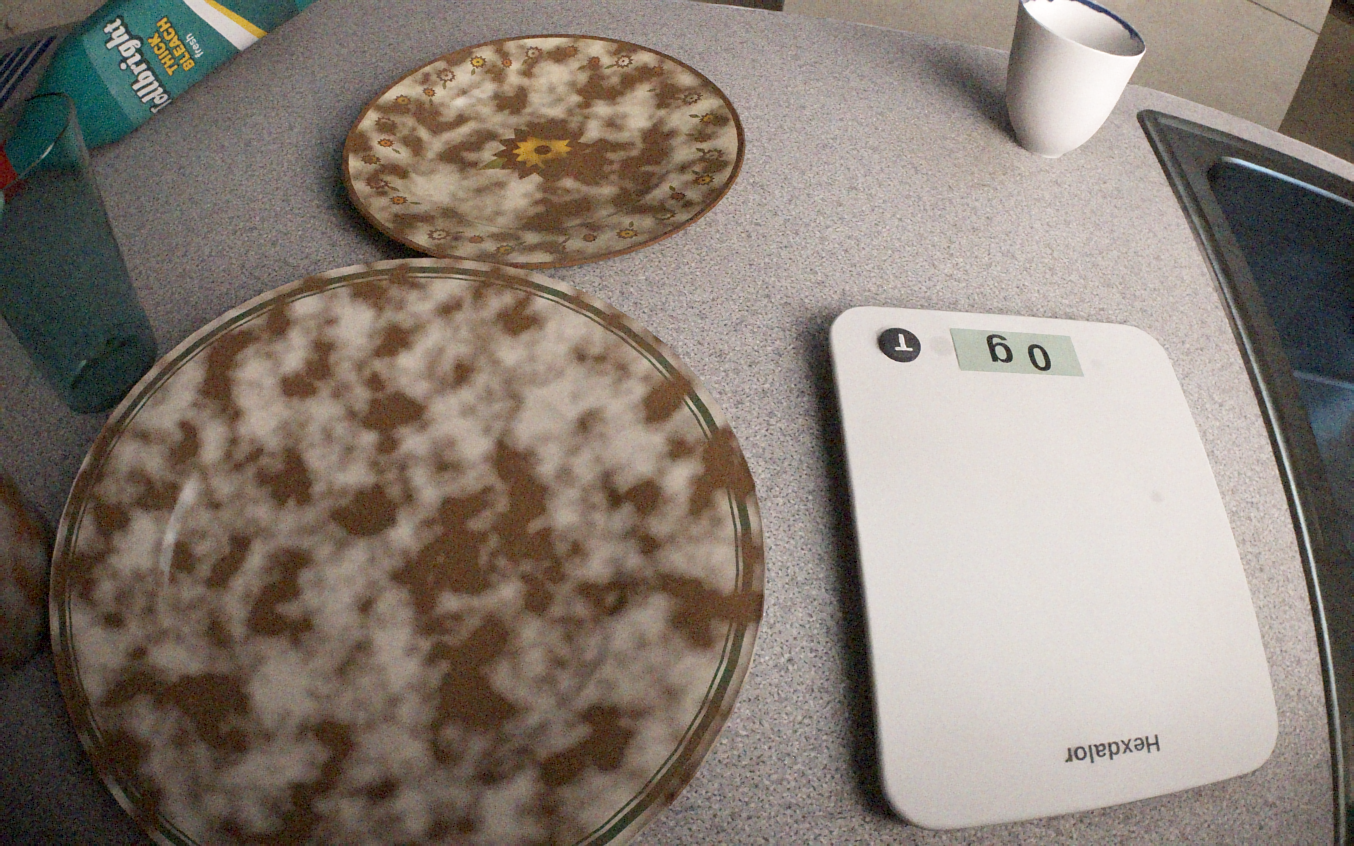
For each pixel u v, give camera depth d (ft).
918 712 0.851
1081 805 0.783
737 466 1.004
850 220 1.412
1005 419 1.097
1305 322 2.004
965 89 1.720
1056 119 1.457
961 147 1.577
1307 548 1.040
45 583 0.849
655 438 1.049
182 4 1.336
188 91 1.608
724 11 1.852
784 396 1.175
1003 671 0.881
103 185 1.408
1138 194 1.547
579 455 1.064
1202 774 0.795
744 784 0.854
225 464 1.023
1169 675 0.876
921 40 1.843
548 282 1.168
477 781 0.802
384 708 0.854
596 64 1.583
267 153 1.462
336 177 1.420
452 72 1.539
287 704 0.844
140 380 1.022
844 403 1.098
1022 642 0.903
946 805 0.788
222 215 1.352
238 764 0.779
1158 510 1.019
